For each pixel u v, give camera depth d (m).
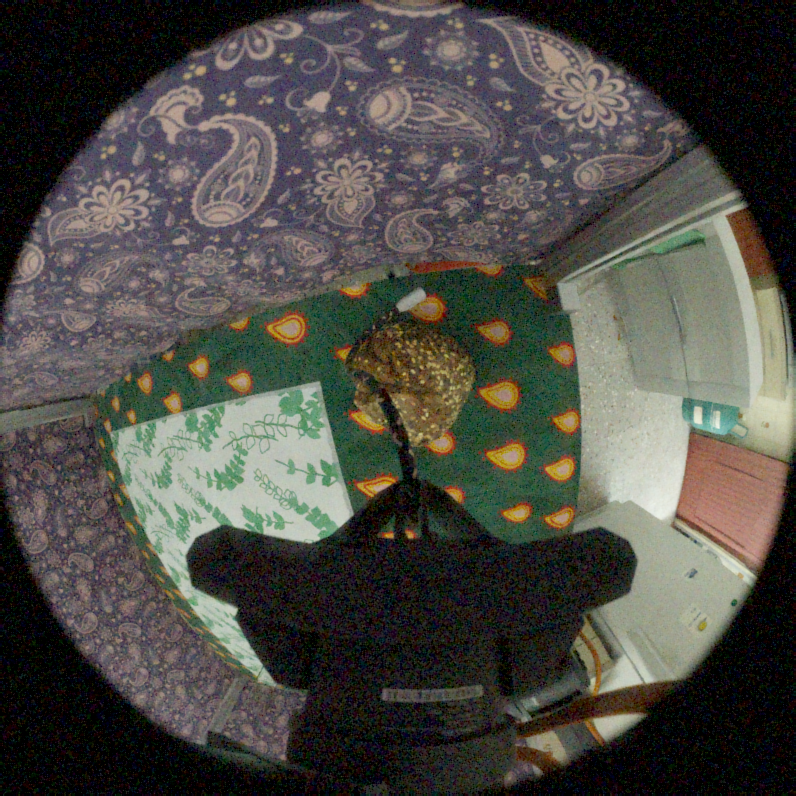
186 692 0.178
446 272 0.235
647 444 1.050
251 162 0.065
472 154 0.083
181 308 0.174
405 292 0.240
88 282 0.064
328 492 0.269
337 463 0.264
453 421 0.237
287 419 0.261
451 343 0.222
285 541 0.050
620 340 0.994
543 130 0.055
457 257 0.224
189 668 0.253
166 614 0.310
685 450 1.032
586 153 0.058
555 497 0.259
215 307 0.209
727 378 0.379
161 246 0.083
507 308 0.237
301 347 0.252
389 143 0.077
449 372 0.212
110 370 0.228
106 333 0.139
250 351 0.255
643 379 0.952
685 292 0.497
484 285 0.235
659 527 0.630
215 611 0.328
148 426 0.277
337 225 0.146
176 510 0.293
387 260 0.227
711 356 0.452
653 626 0.261
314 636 0.053
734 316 0.272
